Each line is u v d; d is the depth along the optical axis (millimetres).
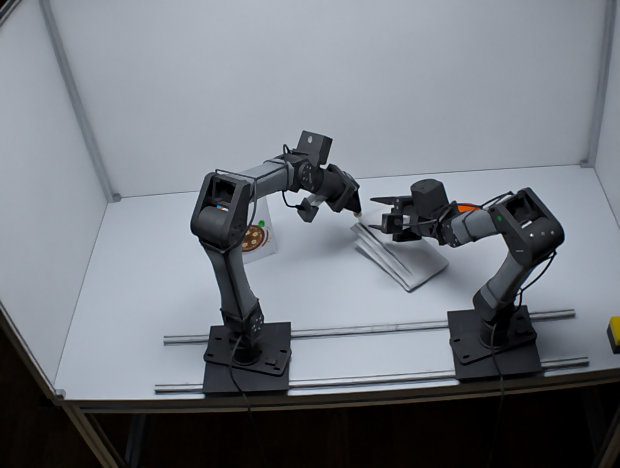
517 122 1860
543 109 1827
